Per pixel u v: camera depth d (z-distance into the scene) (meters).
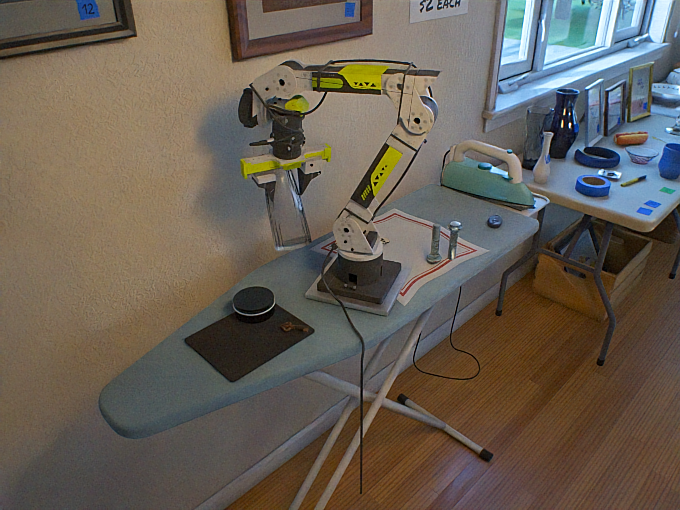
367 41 1.381
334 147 1.440
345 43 1.331
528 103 2.030
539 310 2.495
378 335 1.022
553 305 2.525
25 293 0.997
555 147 2.091
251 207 1.313
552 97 2.224
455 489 1.709
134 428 0.837
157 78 1.026
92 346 1.140
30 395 1.078
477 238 1.317
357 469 1.783
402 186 1.723
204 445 1.509
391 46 1.451
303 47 1.213
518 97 2.041
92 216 1.036
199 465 1.525
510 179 1.451
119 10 0.910
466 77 1.753
